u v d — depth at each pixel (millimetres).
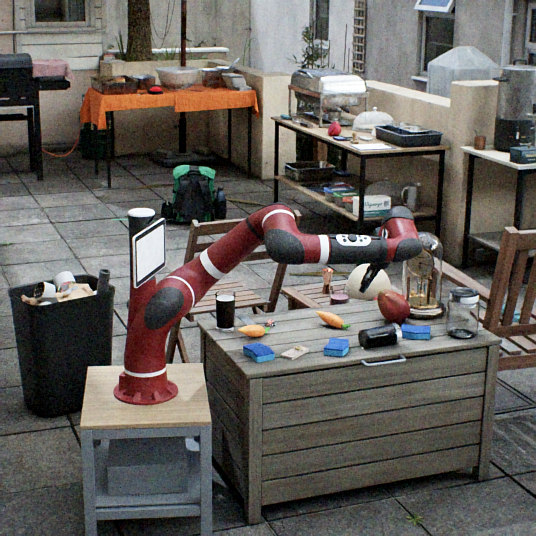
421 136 6093
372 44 14926
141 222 3132
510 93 5747
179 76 8469
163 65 9517
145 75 8725
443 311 3733
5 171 8906
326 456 3403
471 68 11547
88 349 4143
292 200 7927
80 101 9887
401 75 14198
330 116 6921
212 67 9570
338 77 6748
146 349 3209
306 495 3418
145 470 3235
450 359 3473
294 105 8517
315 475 3409
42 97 9750
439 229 6303
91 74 9853
